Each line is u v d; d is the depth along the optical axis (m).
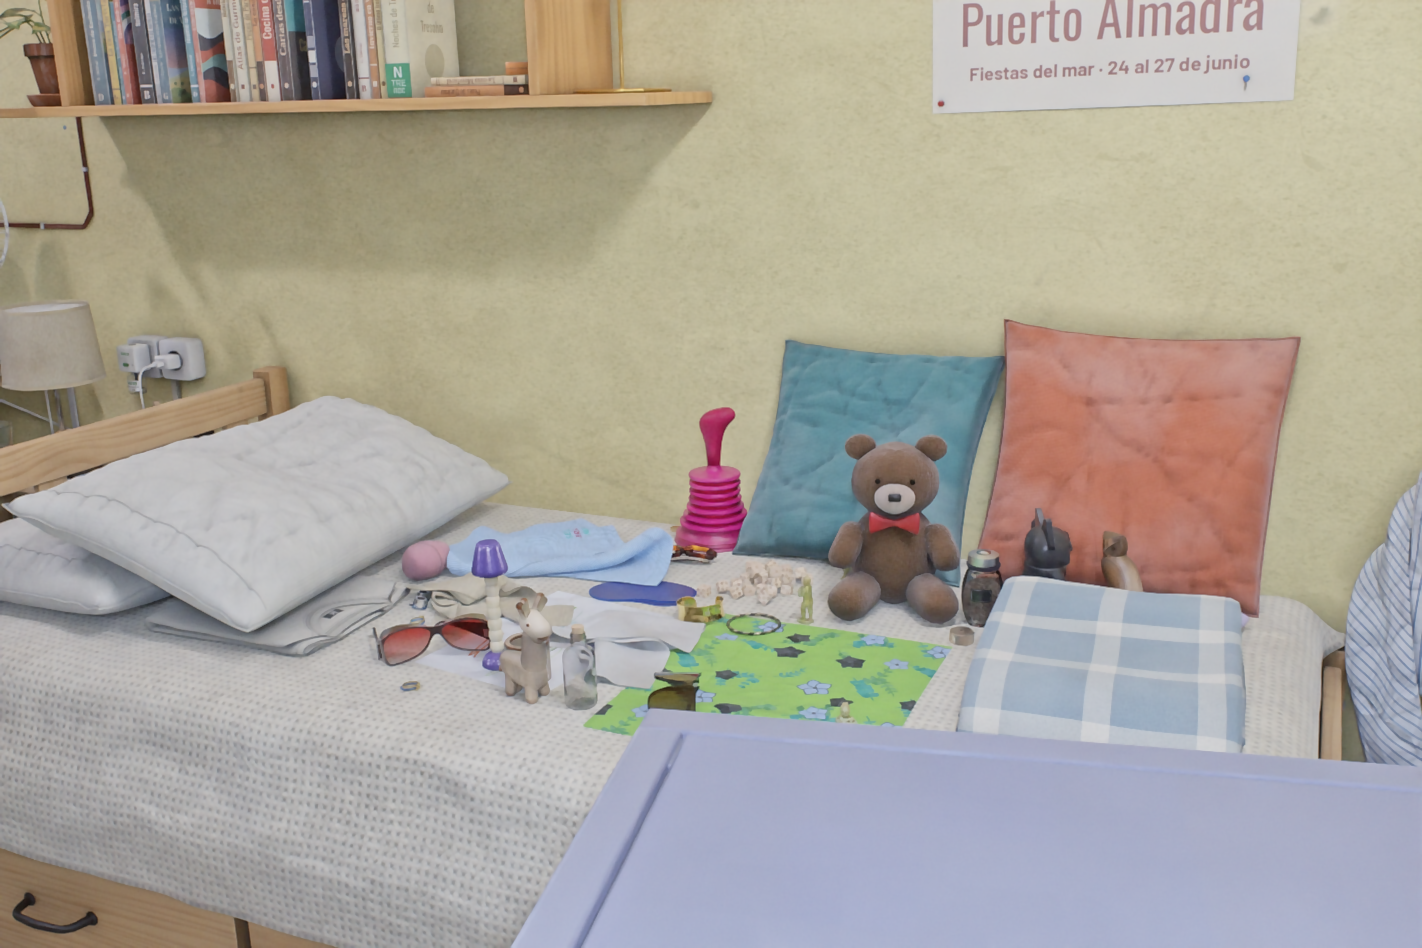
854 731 0.552
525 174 2.344
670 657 1.740
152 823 1.678
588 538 2.165
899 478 1.807
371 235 2.514
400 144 2.435
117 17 2.352
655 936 0.421
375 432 2.214
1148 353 1.911
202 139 2.622
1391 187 1.801
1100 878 0.446
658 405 2.353
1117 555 1.780
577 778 1.457
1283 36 1.807
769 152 2.149
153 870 1.699
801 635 1.800
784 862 0.460
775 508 2.072
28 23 2.516
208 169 2.635
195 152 2.637
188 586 1.769
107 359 2.885
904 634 1.798
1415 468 1.878
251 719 1.630
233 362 2.738
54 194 2.824
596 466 2.439
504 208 2.379
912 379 2.057
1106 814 0.485
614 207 2.289
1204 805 0.490
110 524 1.813
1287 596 1.994
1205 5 1.836
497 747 1.517
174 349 2.742
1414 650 1.800
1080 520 1.876
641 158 2.245
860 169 2.095
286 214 2.584
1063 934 0.418
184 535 1.804
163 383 2.834
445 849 1.506
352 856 1.553
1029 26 1.937
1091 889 0.440
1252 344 1.899
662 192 2.245
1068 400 1.910
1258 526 1.824
